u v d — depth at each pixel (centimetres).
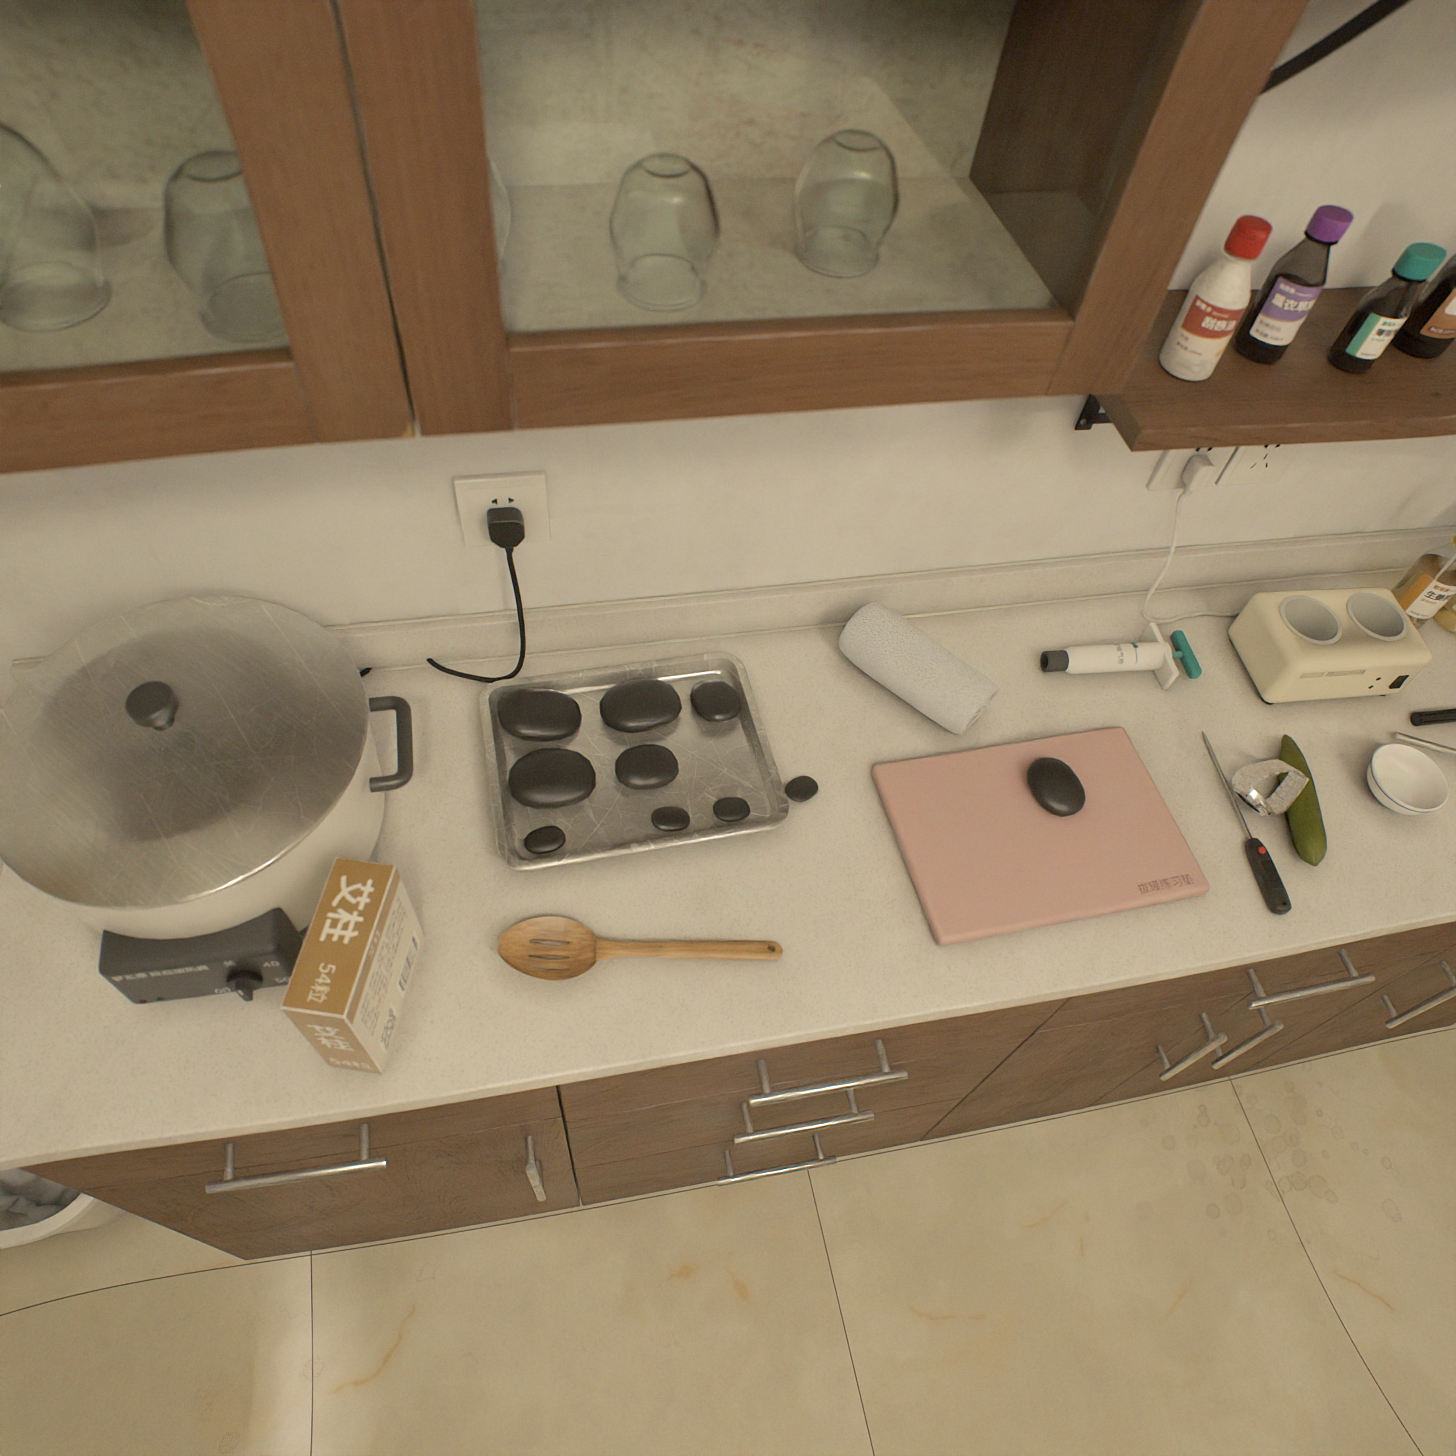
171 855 77.2
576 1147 119.9
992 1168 167.2
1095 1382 149.5
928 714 110.5
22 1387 141.2
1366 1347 155.2
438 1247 154.7
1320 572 131.0
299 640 90.3
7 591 94.4
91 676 85.5
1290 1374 152.0
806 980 94.5
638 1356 148.1
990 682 108.3
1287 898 101.3
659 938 95.9
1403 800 110.2
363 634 107.0
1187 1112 174.5
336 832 85.3
